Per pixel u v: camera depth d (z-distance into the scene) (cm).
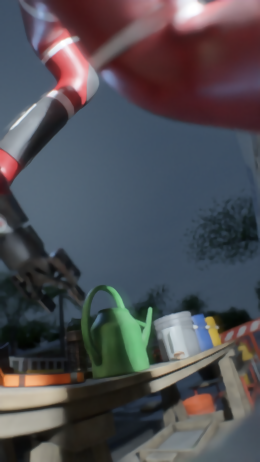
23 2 14.5
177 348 72.3
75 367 52.2
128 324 52.3
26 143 36.3
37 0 13.0
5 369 36.9
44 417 18.1
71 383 29.3
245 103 10.2
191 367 55.9
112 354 43.6
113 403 27.2
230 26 7.8
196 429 80.8
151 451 60.0
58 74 39.0
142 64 13.7
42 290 32.8
